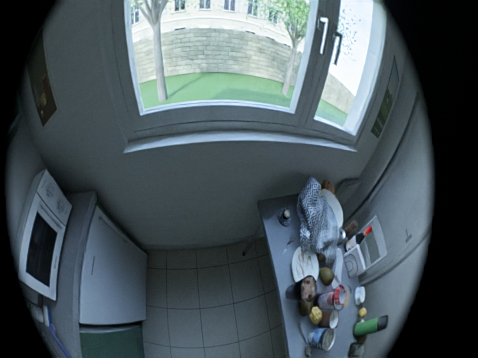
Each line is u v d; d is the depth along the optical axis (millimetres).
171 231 927
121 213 693
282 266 498
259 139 449
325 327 254
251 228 1109
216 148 497
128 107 334
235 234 1139
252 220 994
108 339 255
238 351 687
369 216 825
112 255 558
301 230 530
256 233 843
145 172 512
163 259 1127
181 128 438
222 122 449
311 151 577
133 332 504
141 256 955
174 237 1011
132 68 266
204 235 1048
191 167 541
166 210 727
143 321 741
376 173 681
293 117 459
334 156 635
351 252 415
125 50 215
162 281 1005
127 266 703
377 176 665
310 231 503
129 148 392
